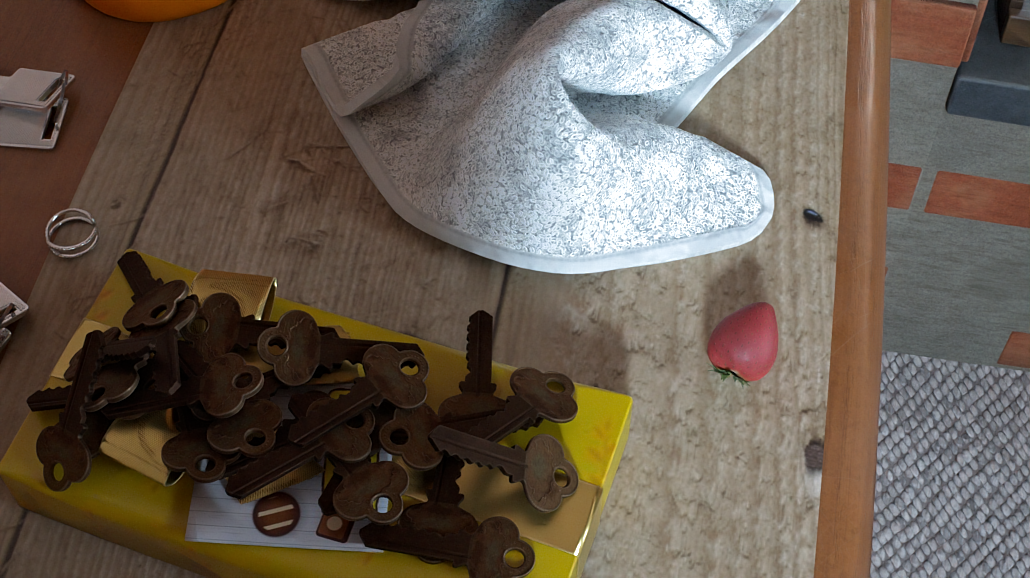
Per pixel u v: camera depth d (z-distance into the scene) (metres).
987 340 1.396
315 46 0.593
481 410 0.468
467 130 0.534
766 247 0.546
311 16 0.617
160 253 0.544
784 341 0.522
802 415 0.504
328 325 0.494
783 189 0.563
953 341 1.407
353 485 0.445
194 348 0.468
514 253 0.527
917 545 1.316
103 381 0.462
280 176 0.566
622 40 0.537
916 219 1.271
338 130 0.580
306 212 0.555
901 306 1.377
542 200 0.516
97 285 0.535
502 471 0.444
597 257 0.533
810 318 0.528
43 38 0.612
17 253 0.545
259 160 0.570
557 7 0.569
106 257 0.543
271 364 0.465
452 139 0.544
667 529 0.479
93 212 0.555
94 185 0.563
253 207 0.557
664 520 0.481
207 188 0.562
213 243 0.547
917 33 1.085
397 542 0.441
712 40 0.562
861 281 0.540
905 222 1.277
